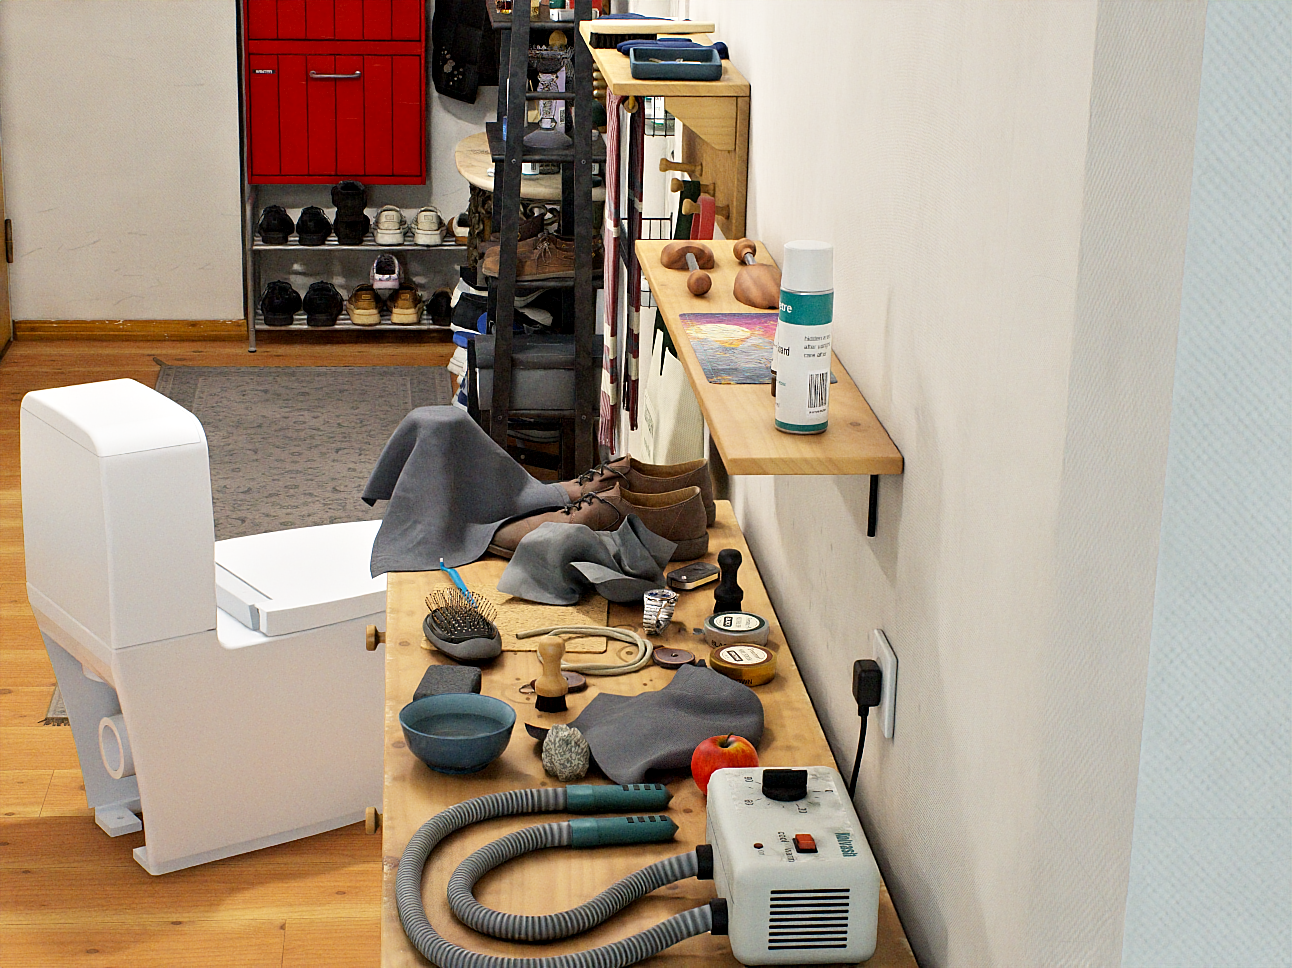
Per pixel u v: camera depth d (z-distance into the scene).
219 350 7.129
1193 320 0.769
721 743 2.542
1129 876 0.827
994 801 2.014
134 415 3.771
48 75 6.984
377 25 7.066
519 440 5.969
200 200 7.131
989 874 2.033
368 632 3.234
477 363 5.280
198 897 3.900
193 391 6.690
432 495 3.257
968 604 2.103
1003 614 1.980
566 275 5.265
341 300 7.482
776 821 2.252
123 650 3.762
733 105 3.408
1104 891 0.856
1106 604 0.852
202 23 6.980
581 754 2.573
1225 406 0.779
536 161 5.160
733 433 2.430
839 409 2.521
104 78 7.001
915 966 2.215
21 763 4.369
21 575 5.292
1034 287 1.876
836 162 2.731
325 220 7.164
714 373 2.640
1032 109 1.878
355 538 4.250
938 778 2.227
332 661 3.999
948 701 2.184
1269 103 0.751
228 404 6.576
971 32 2.077
